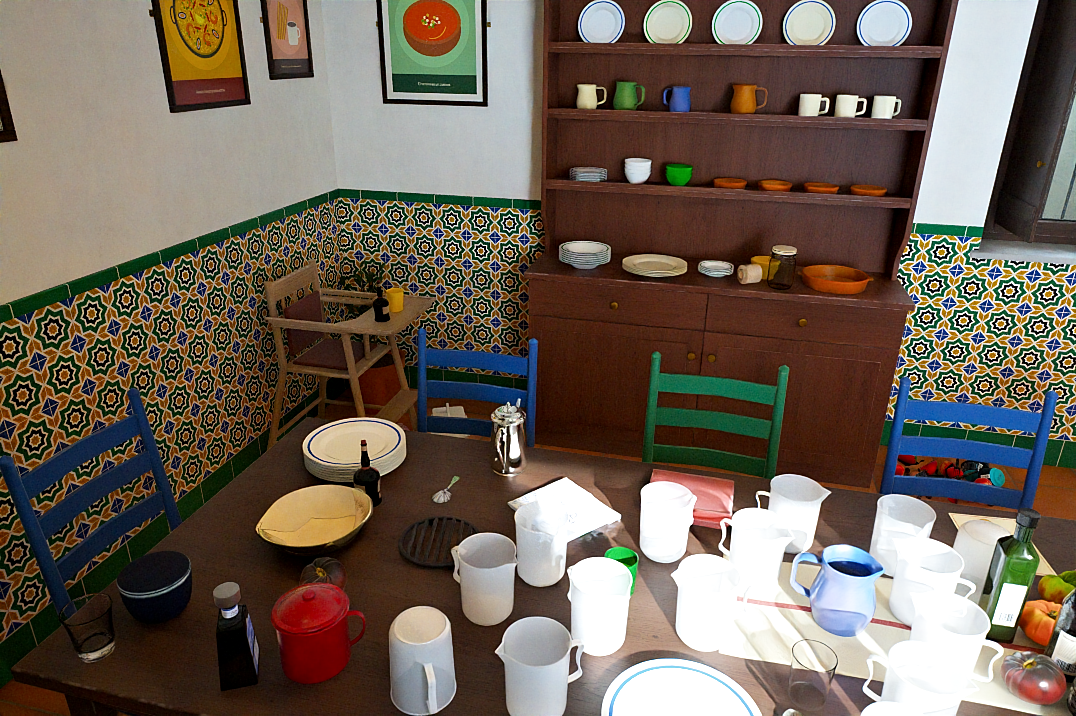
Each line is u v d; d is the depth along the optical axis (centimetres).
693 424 224.0
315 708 123.3
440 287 388.3
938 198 316.8
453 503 178.9
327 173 371.3
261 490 183.1
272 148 324.5
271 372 339.9
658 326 319.7
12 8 202.6
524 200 359.4
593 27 319.5
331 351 317.5
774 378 315.2
